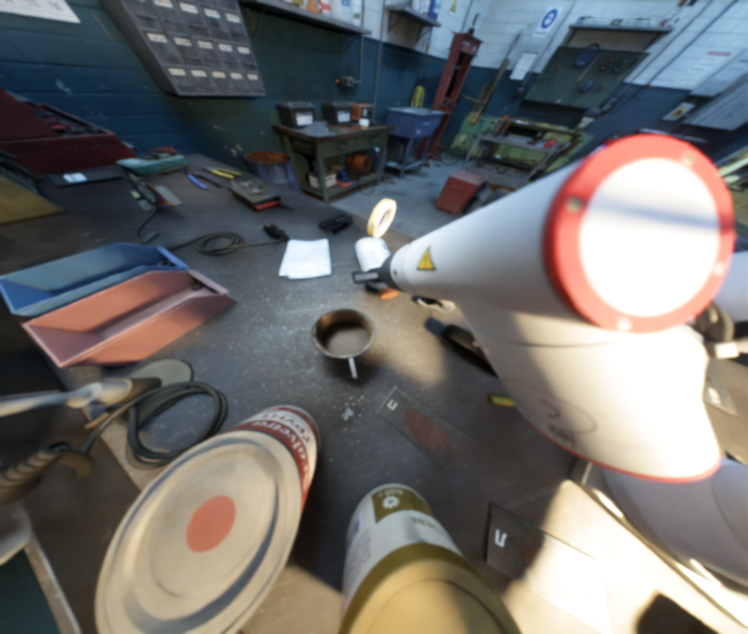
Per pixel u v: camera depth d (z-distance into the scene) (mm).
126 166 579
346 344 295
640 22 2145
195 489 120
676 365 68
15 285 255
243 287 353
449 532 183
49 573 119
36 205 413
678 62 2271
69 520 142
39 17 756
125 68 960
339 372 270
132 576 99
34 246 373
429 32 2165
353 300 356
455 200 2160
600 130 2950
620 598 168
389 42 1894
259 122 1532
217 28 973
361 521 165
